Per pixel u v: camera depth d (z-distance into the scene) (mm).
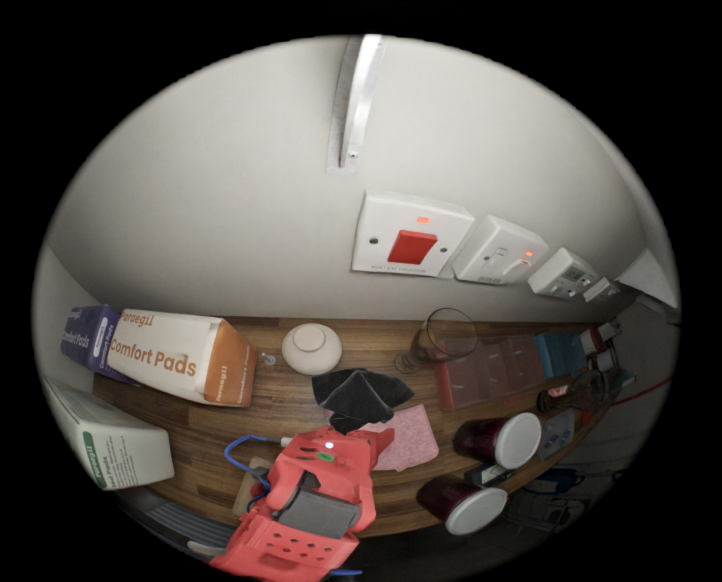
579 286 193
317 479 89
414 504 181
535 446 140
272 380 274
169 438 181
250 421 235
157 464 114
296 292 263
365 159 105
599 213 86
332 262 212
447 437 251
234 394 196
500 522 480
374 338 329
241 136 72
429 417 269
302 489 66
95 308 127
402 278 242
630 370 279
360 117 70
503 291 269
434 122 70
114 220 85
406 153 99
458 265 200
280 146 88
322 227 167
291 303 288
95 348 109
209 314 308
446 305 308
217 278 220
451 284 254
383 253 169
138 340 145
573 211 105
